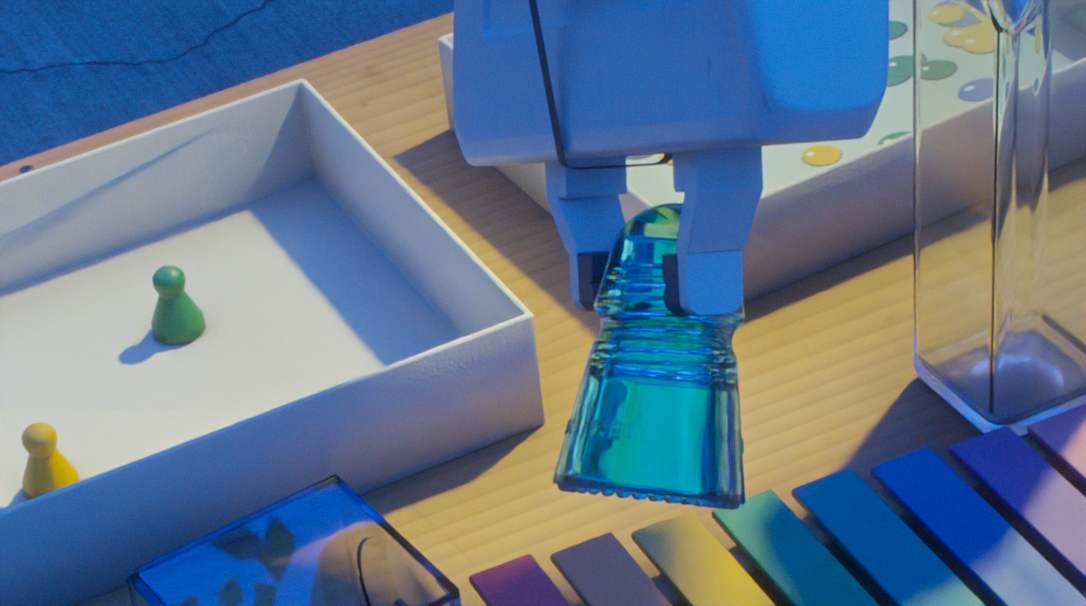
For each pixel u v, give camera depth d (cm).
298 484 100.4
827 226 107.9
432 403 100.9
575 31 80.2
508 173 117.1
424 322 109.5
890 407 101.9
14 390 109.7
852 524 93.8
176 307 109.9
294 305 111.7
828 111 71.2
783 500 98.5
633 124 77.4
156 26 286.9
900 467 95.8
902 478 95.3
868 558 92.3
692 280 77.4
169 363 109.7
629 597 92.4
